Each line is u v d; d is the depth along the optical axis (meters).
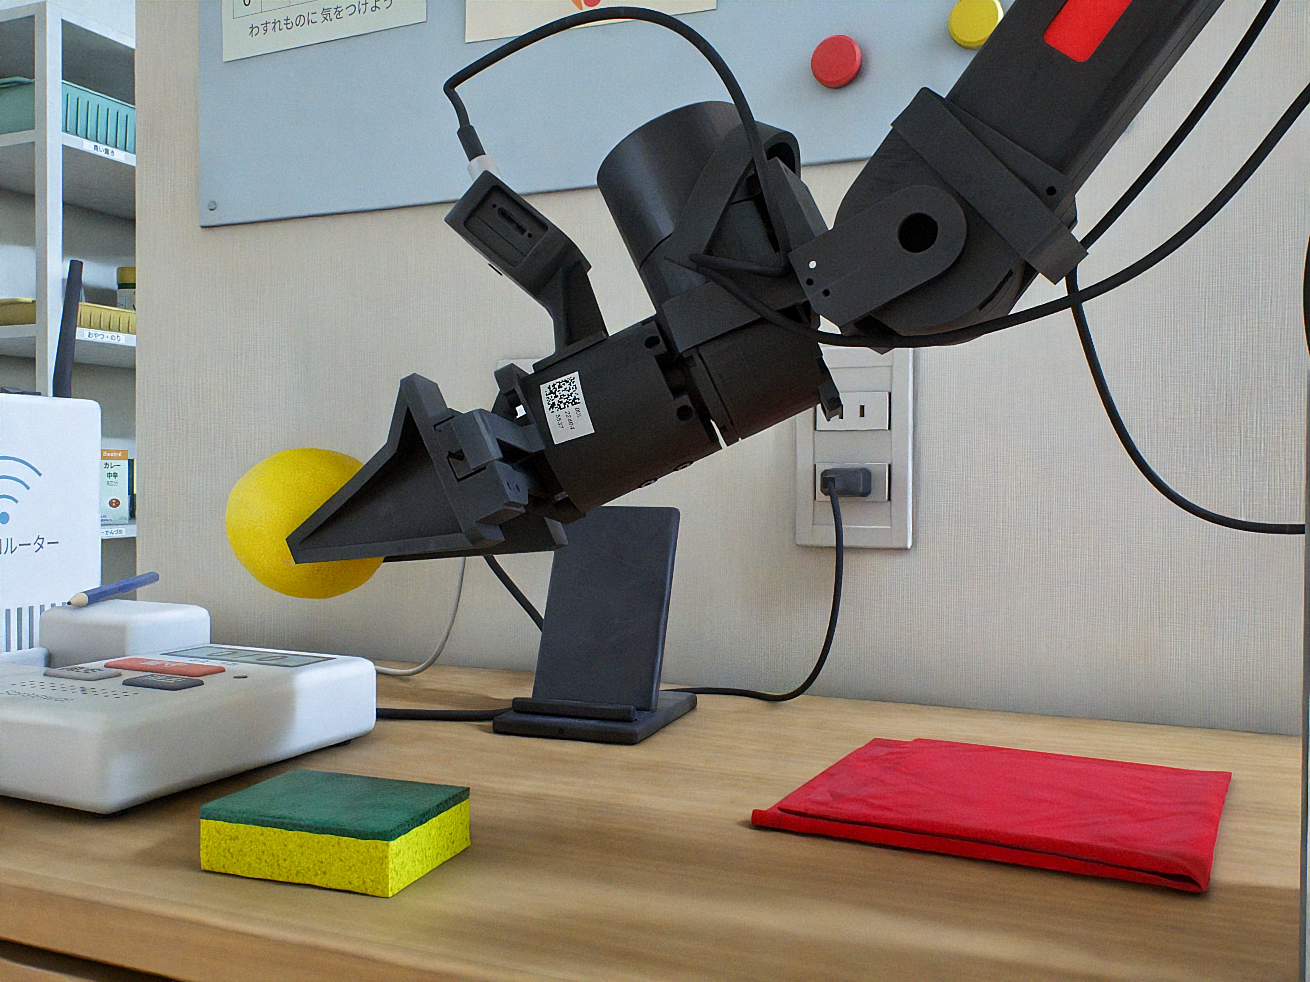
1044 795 0.500
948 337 0.389
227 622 0.945
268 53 0.913
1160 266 0.667
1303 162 0.638
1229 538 0.655
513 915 0.373
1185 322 0.662
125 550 2.841
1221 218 0.654
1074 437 0.687
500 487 0.372
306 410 0.911
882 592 0.733
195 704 0.503
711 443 0.424
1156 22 0.358
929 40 0.711
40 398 0.768
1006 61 0.374
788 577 0.757
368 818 0.399
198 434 0.955
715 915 0.374
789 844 0.446
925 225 0.392
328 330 0.901
